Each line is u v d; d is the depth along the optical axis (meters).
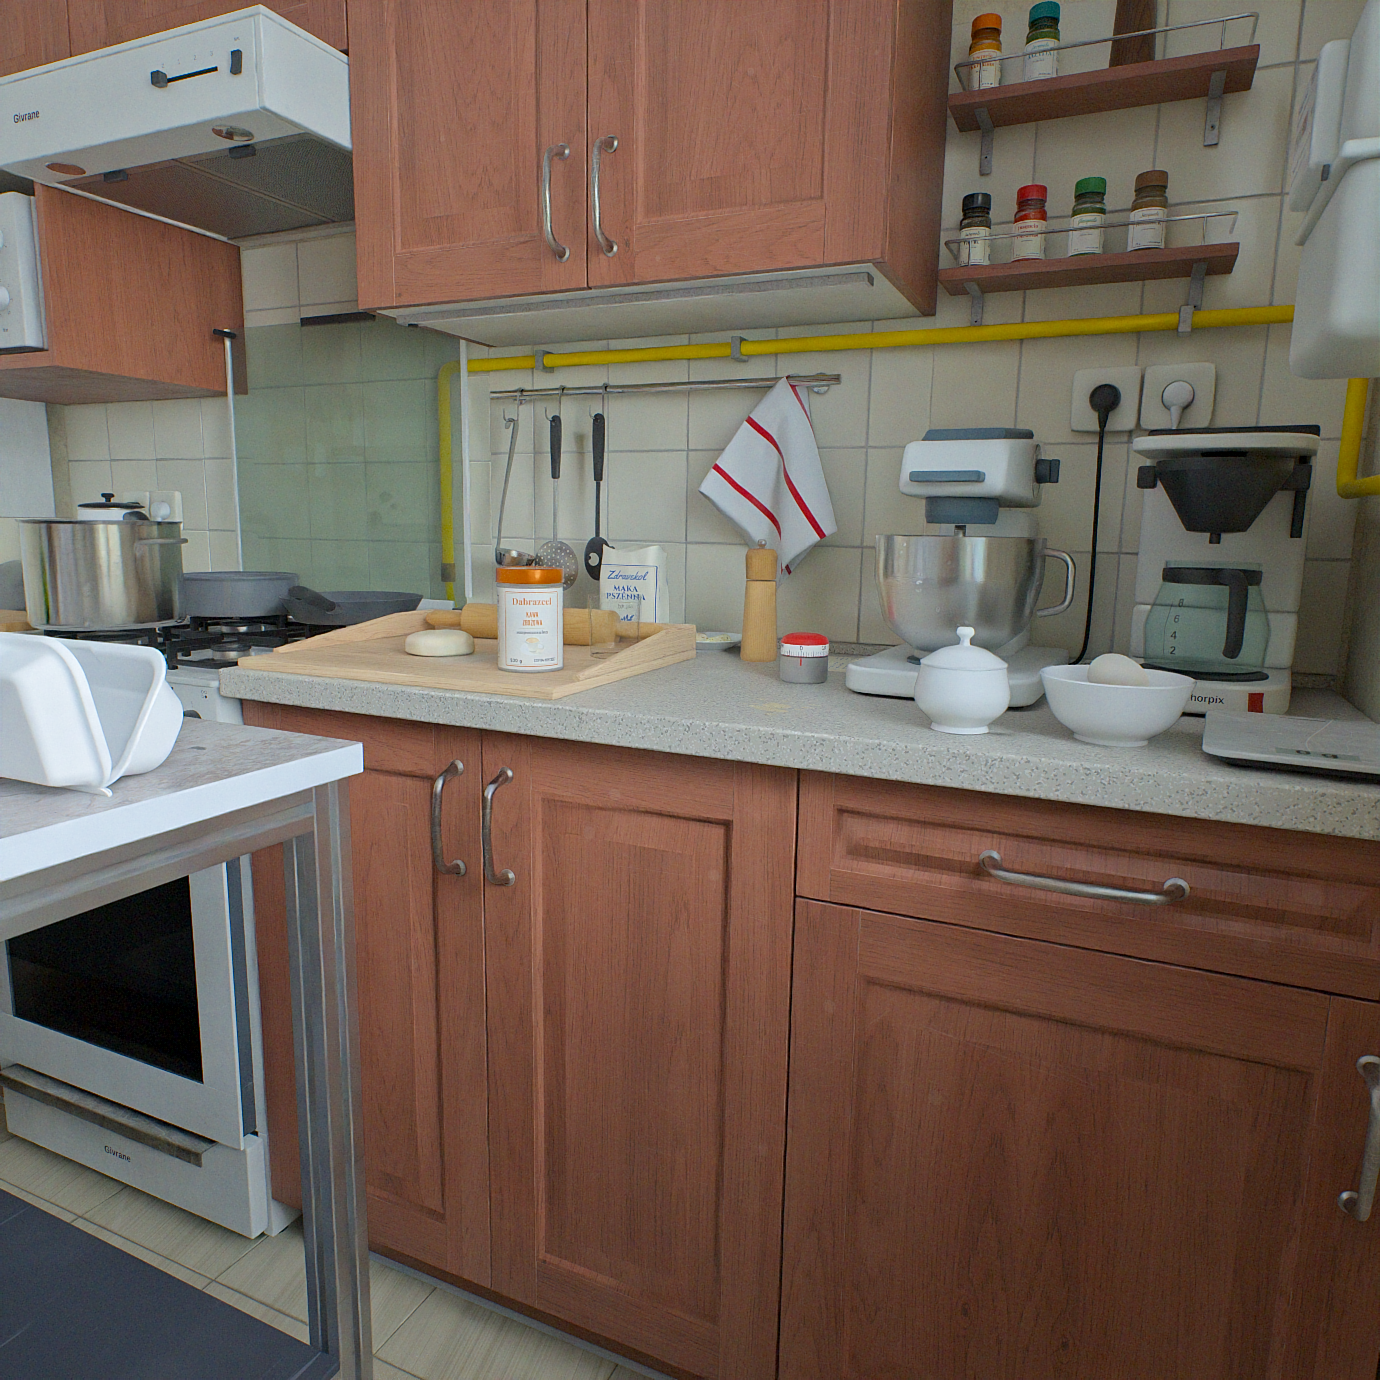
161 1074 1.453
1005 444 1.085
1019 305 1.374
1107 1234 0.931
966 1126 0.975
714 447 1.597
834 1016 1.018
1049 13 1.246
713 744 0.993
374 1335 1.330
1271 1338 0.888
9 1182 1.624
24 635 0.735
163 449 2.137
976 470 1.059
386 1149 1.330
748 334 1.546
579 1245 1.211
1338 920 0.813
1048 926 0.912
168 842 0.782
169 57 1.344
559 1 1.251
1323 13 1.186
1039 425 1.386
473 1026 1.230
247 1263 1.454
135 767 0.793
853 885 0.988
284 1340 1.040
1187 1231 0.899
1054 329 1.324
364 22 1.379
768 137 1.165
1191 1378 0.917
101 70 1.402
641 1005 1.119
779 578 1.499
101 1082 1.521
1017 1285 0.976
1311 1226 0.853
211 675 1.363
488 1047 1.225
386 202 1.407
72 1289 1.104
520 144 1.308
